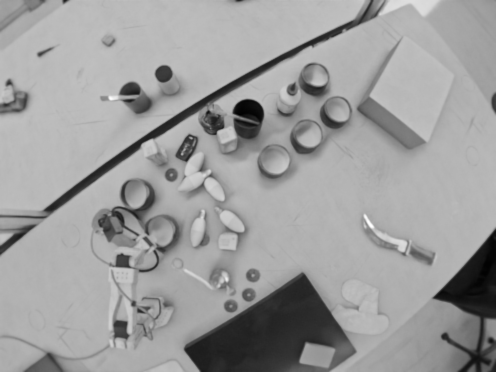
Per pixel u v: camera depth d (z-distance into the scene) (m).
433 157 0.755
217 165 0.735
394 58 0.693
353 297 0.686
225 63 0.934
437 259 0.707
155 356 0.651
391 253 0.708
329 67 0.790
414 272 0.701
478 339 1.387
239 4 0.979
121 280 0.454
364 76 0.789
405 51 0.699
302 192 0.729
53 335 0.645
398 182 0.740
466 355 1.474
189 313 0.674
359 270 0.700
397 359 1.478
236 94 0.767
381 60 0.801
